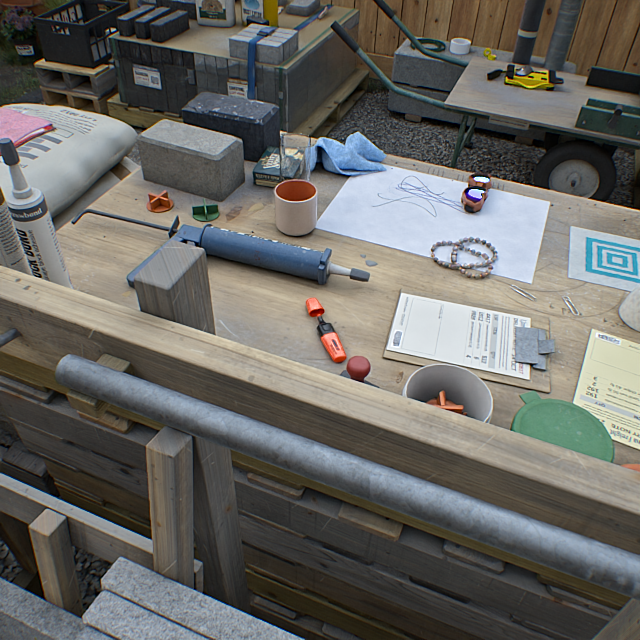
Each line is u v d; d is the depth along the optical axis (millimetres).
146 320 523
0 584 894
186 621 676
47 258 879
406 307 996
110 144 1412
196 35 2885
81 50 3001
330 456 428
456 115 3164
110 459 1101
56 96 3278
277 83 2663
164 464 619
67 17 3190
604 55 3057
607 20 2955
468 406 808
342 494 869
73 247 1100
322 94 3095
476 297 1030
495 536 393
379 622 1147
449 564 861
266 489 930
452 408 766
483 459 429
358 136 1307
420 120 3261
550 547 384
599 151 2417
